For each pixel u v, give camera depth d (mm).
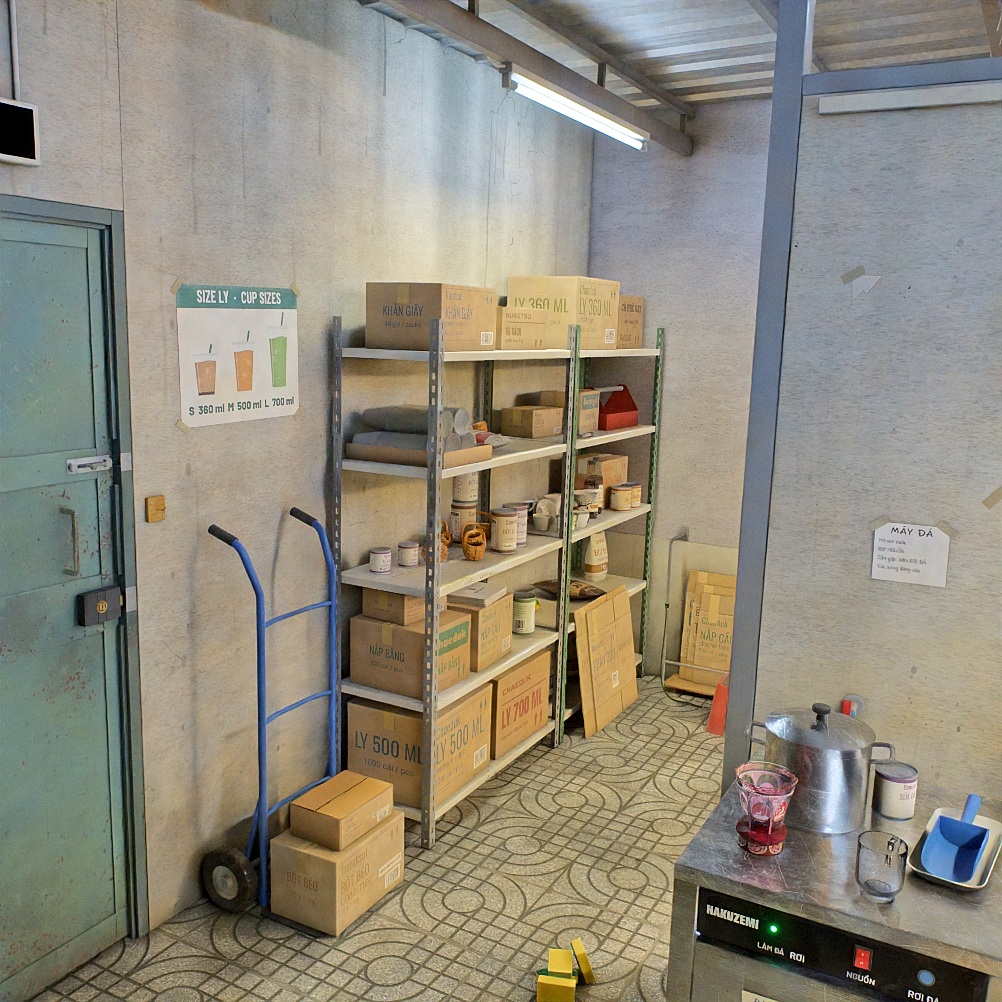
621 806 3752
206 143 2754
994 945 1436
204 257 2794
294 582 3296
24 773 2507
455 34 2866
